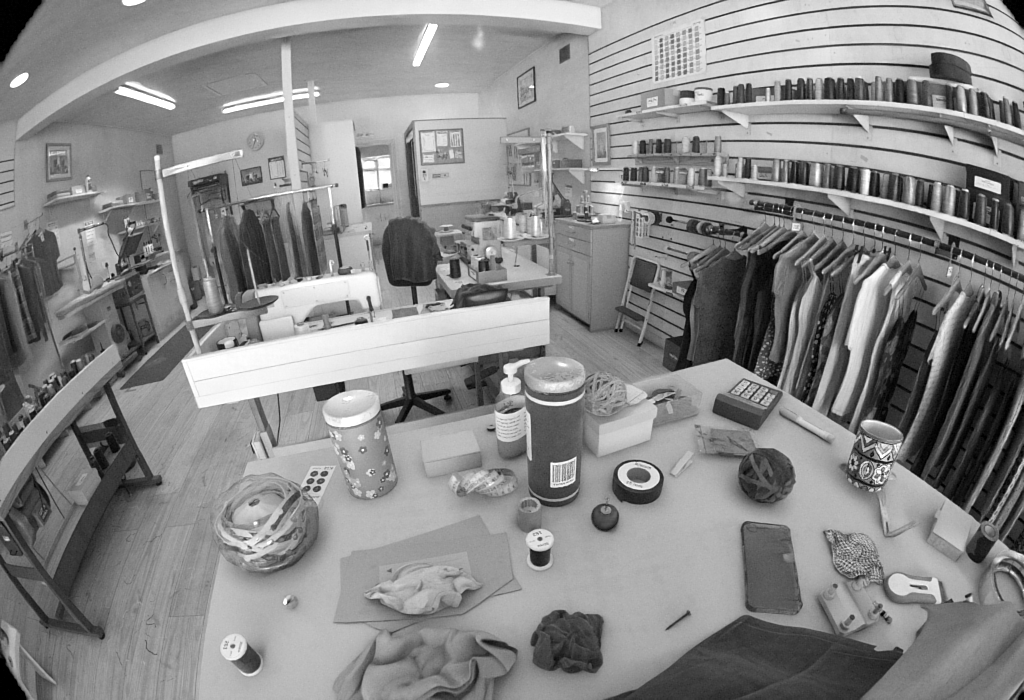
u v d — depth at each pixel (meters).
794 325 1.523
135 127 3.472
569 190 4.074
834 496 0.548
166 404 2.481
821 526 0.499
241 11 1.864
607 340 3.287
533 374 0.524
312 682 0.334
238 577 0.450
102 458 1.309
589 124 3.396
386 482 0.616
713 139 2.151
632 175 2.745
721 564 0.472
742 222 2.121
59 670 0.520
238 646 0.320
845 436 0.685
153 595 1.087
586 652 0.364
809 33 1.304
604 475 0.653
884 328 1.120
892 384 1.275
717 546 0.500
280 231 3.061
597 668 0.356
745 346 1.899
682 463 0.648
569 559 0.504
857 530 0.476
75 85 1.413
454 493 0.577
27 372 1.816
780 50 1.503
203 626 1.034
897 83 0.905
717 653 0.327
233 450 2.018
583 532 0.546
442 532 0.550
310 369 1.170
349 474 0.588
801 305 1.438
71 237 2.504
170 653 0.888
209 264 5.692
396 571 0.465
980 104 0.618
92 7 0.740
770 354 1.639
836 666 0.240
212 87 3.267
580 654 0.362
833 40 1.205
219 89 3.422
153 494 1.617
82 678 0.580
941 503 0.470
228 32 1.901
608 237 3.165
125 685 0.681
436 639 0.367
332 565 0.489
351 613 0.421
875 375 1.233
